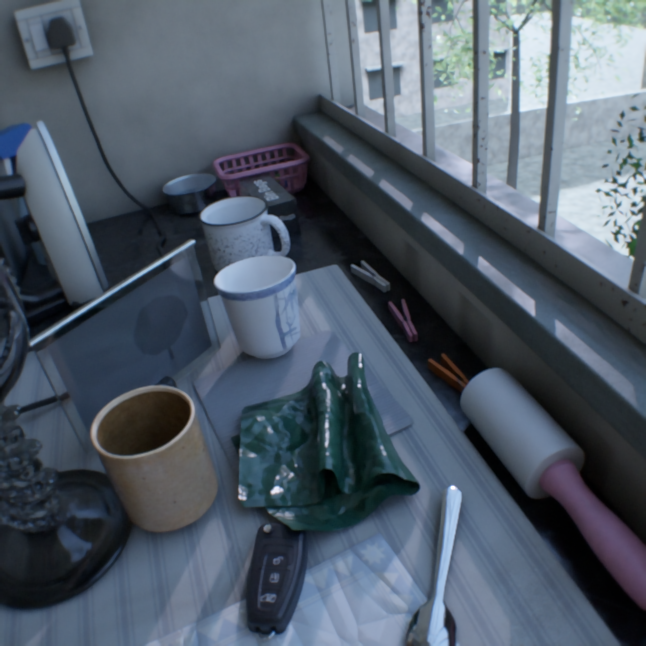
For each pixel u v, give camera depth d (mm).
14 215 922
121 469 373
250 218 714
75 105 877
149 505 393
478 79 521
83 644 351
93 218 981
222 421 513
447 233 572
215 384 557
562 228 557
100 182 954
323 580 376
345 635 343
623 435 367
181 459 386
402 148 722
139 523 410
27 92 842
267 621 340
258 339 553
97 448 376
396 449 467
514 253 526
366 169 744
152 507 394
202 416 524
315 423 487
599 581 363
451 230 577
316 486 437
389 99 741
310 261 770
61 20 765
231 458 475
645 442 347
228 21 888
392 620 348
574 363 402
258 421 472
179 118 943
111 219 978
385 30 691
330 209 903
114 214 990
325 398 466
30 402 566
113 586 386
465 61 12527
